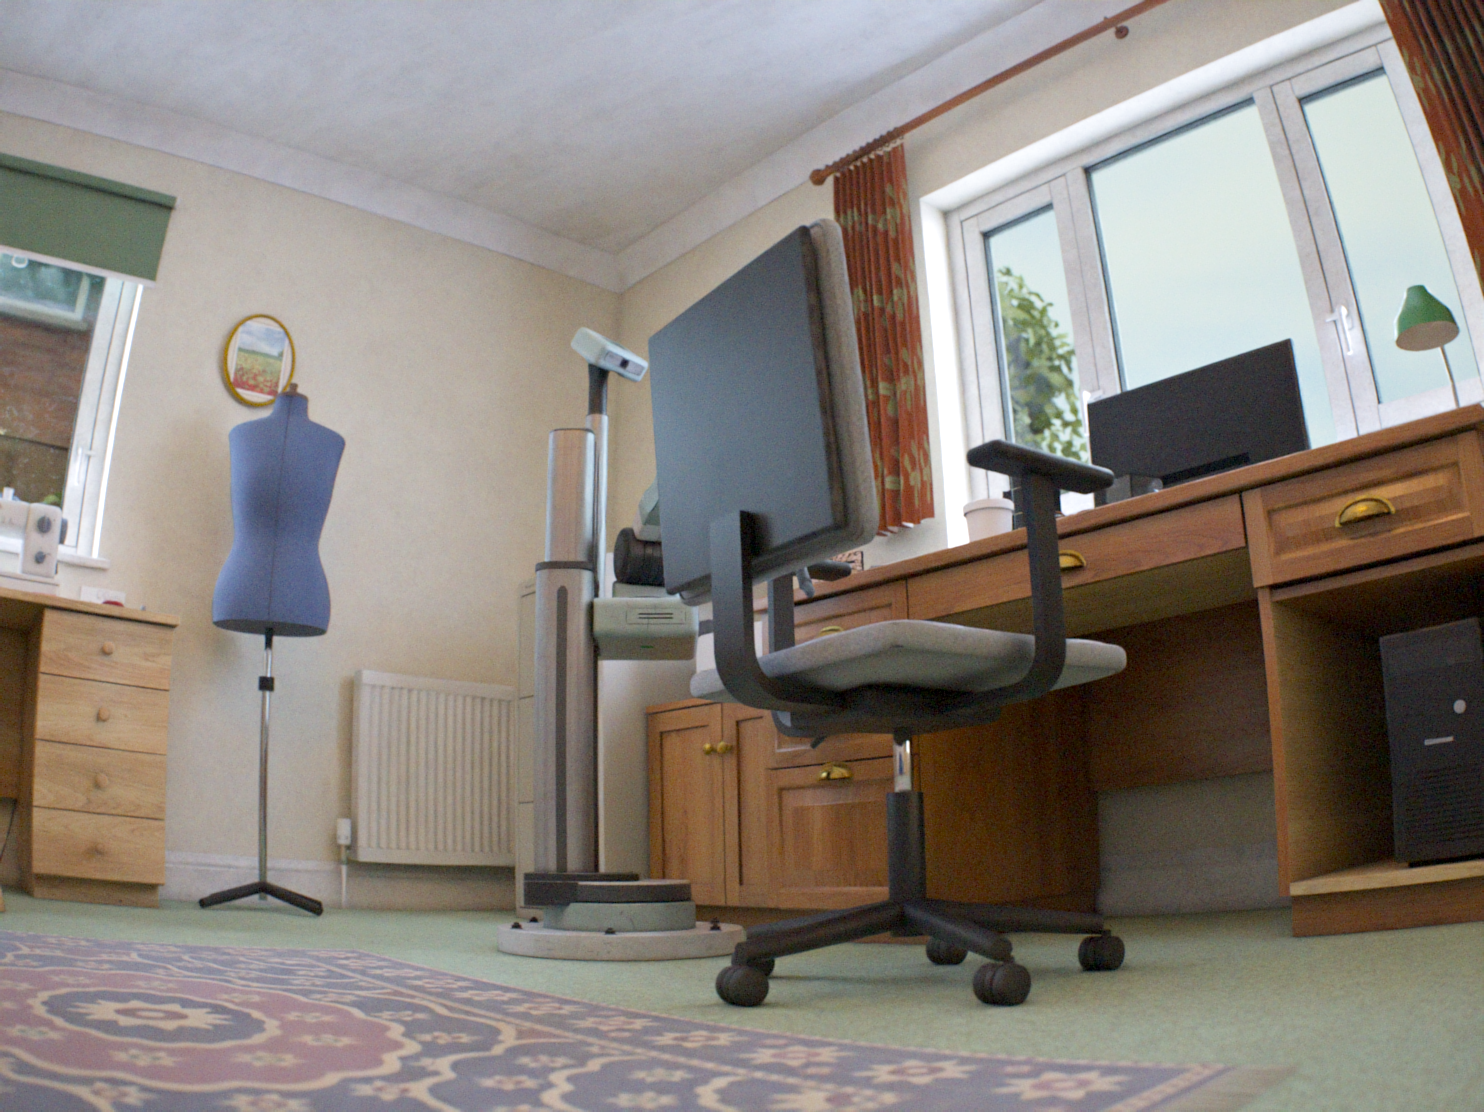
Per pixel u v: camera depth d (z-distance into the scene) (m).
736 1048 0.981
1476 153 1.974
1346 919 1.509
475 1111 0.693
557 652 2.172
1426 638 1.517
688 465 1.593
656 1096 0.769
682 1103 0.745
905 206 3.270
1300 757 1.666
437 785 3.479
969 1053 0.904
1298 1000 0.994
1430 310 1.799
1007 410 3.202
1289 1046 0.784
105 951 1.375
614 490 4.322
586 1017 1.174
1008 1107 0.689
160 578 3.062
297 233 3.580
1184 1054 0.822
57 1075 0.609
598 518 2.398
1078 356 2.998
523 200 3.989
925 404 3.099
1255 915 2.062
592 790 2.144
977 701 1.427
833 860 2.258
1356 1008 0.892
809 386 1.371
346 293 3.681
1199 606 2.190
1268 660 1.666
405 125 3.466
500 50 3.138
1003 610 2.165
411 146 3.589
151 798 2.476
